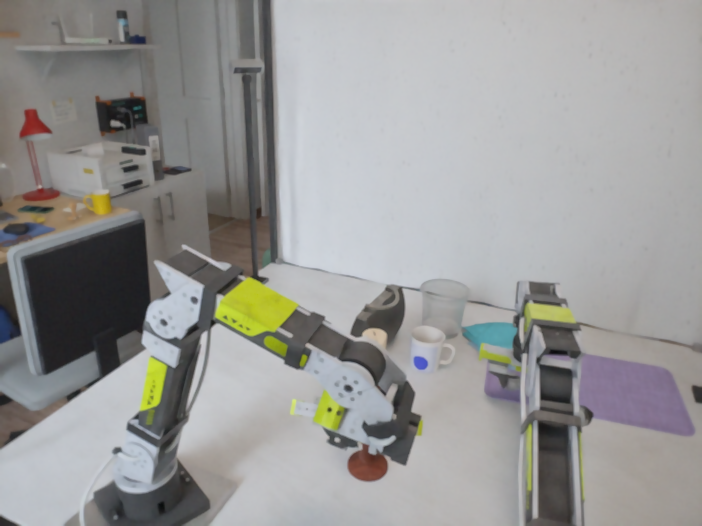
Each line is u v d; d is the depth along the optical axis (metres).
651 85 1.219
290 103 1.598
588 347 1.371
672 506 0.904
